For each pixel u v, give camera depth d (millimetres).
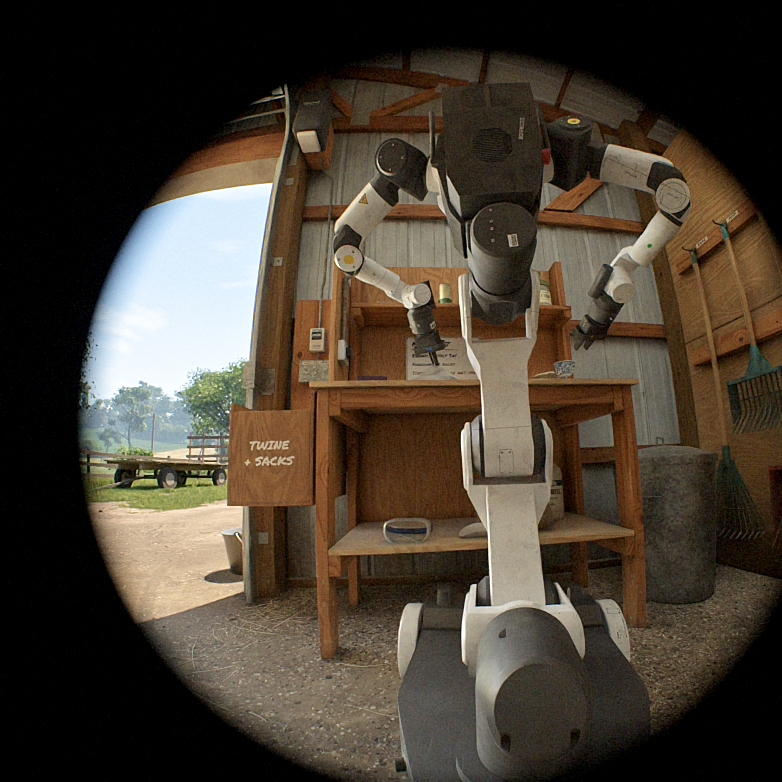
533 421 692
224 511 4605
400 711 491
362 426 1396
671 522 1187
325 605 941
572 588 825
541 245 1980
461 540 1051
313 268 1828
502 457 678
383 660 925
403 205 1892
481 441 681
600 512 1777
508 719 320
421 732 441
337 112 2019
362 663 906
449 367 1609
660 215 720
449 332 1641
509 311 704
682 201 647
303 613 1253
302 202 1808
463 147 606
